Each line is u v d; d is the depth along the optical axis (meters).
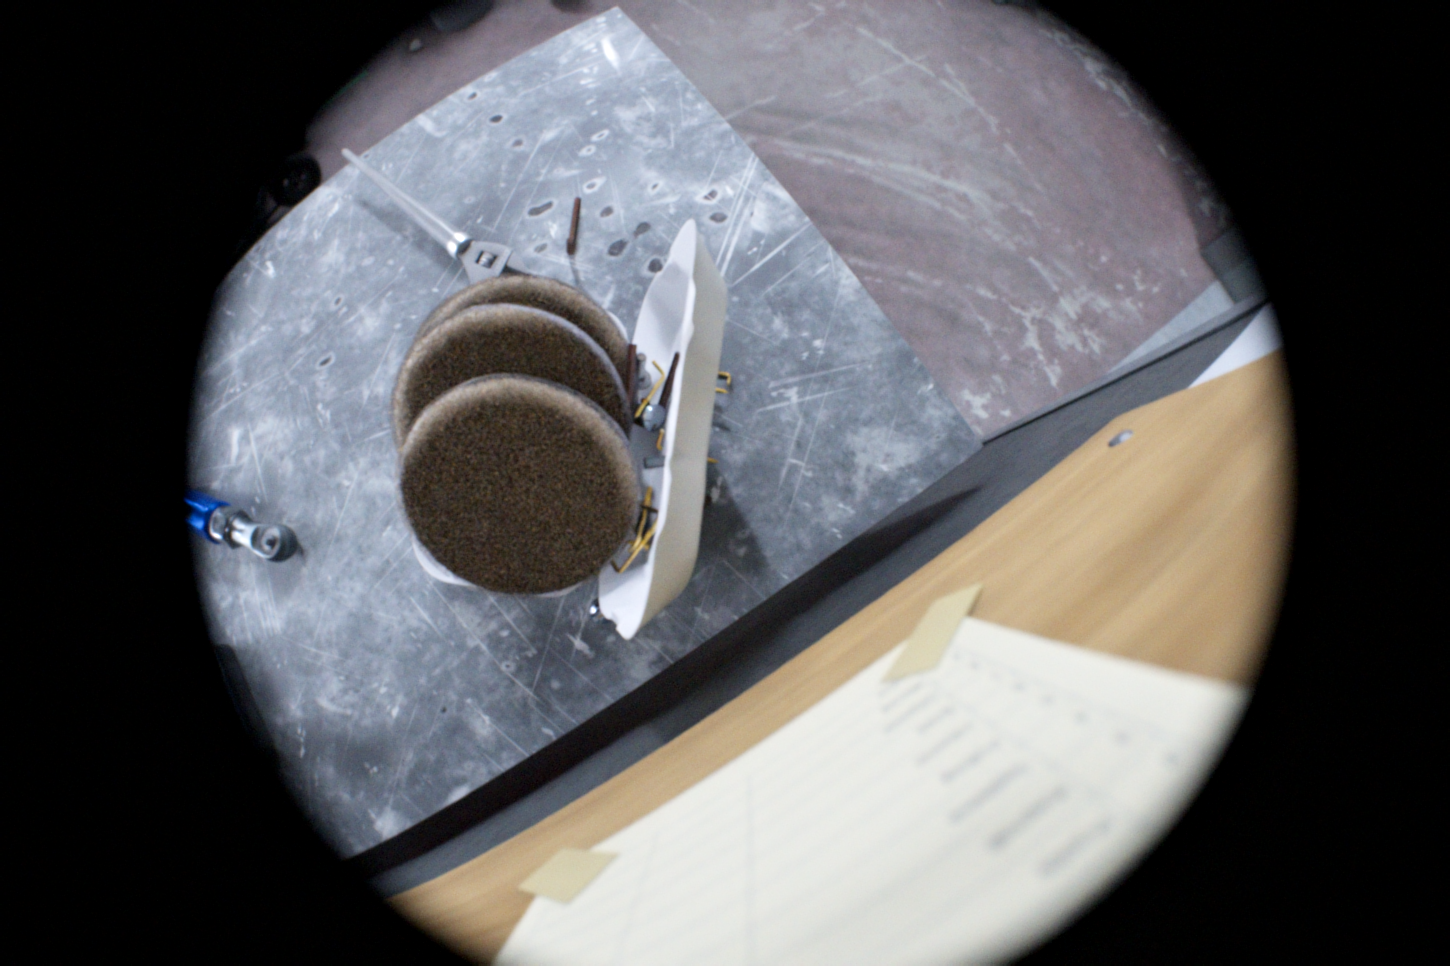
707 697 0.344
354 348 0.426
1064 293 1.336
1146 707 0.060
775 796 0.106
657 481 0.344
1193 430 0.141
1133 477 0.145
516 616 0.387
